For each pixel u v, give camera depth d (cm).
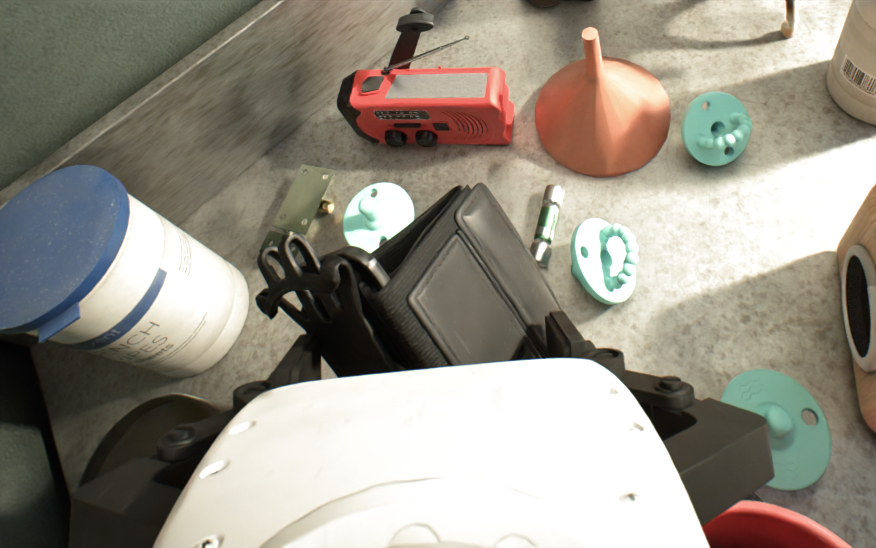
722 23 49.7
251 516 10.0
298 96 50.9
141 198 45.3
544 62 51.2
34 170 40.0
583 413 13.0
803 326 35.3
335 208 46.8
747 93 45.4
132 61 42.1
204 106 45.2
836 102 43.0
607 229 38.4
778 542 25.3
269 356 40.9
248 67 46.1
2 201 38.9
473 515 7.6
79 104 41.0
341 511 7.7
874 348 28.4
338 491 10.3
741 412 16.2
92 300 31.7
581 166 43.6
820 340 34.7
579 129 43.2
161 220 37.3
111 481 14.9
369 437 12.2
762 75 46.0
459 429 12.2
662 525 9.4
